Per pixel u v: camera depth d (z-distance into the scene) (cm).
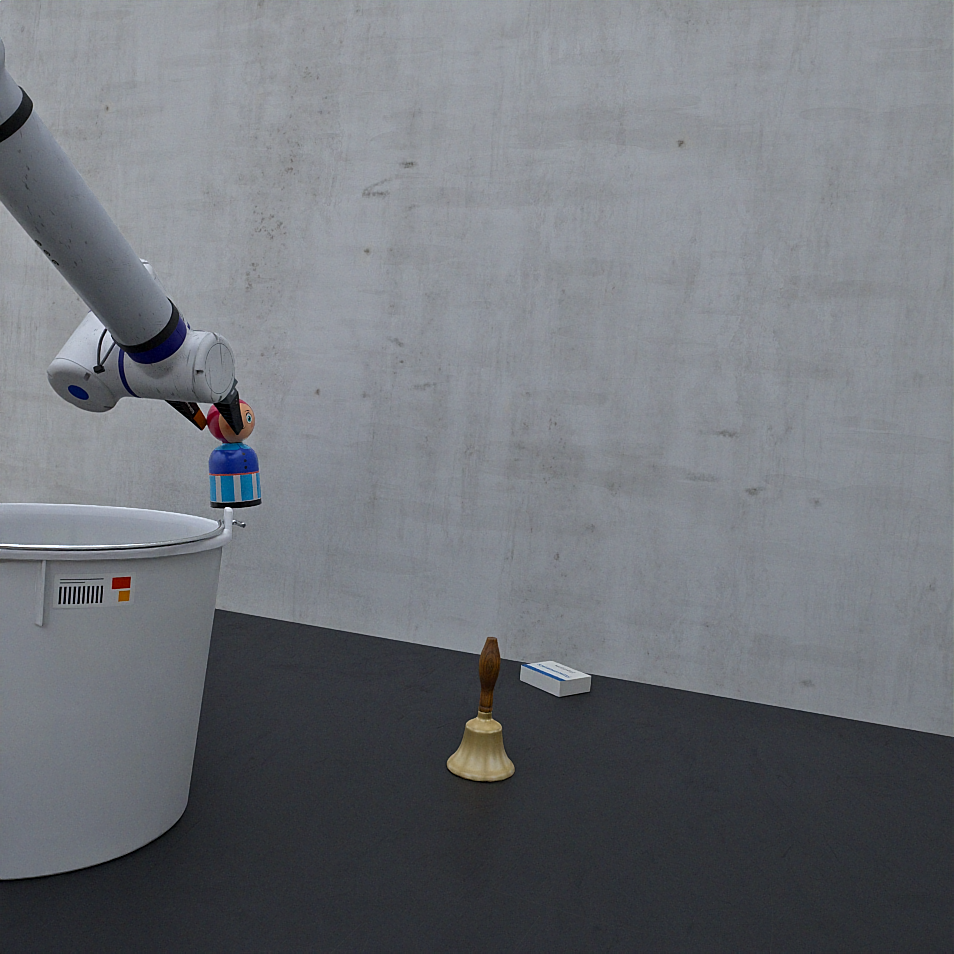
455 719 115.9
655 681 148.0
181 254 179.6
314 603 170.8
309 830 81.0
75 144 188.5
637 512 148.3
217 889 69.6
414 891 71.8
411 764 99.0
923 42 131.4
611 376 149.2
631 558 148.8
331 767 96.2
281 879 72.0
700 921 70.9
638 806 92.7
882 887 79.2
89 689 68.6
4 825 67.5
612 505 149.7
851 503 136.6
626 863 79.7
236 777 91.5
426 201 160.3
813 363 138.0
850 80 135.0
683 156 144.1
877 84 133.7
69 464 191.4
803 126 137.6
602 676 143.7
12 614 65.3
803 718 129.6
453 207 158.5
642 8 145.8
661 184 145.5
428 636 162.4
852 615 136.9
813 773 106.9
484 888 73.2
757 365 140.9
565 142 150.9
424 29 159.5
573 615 152.7
